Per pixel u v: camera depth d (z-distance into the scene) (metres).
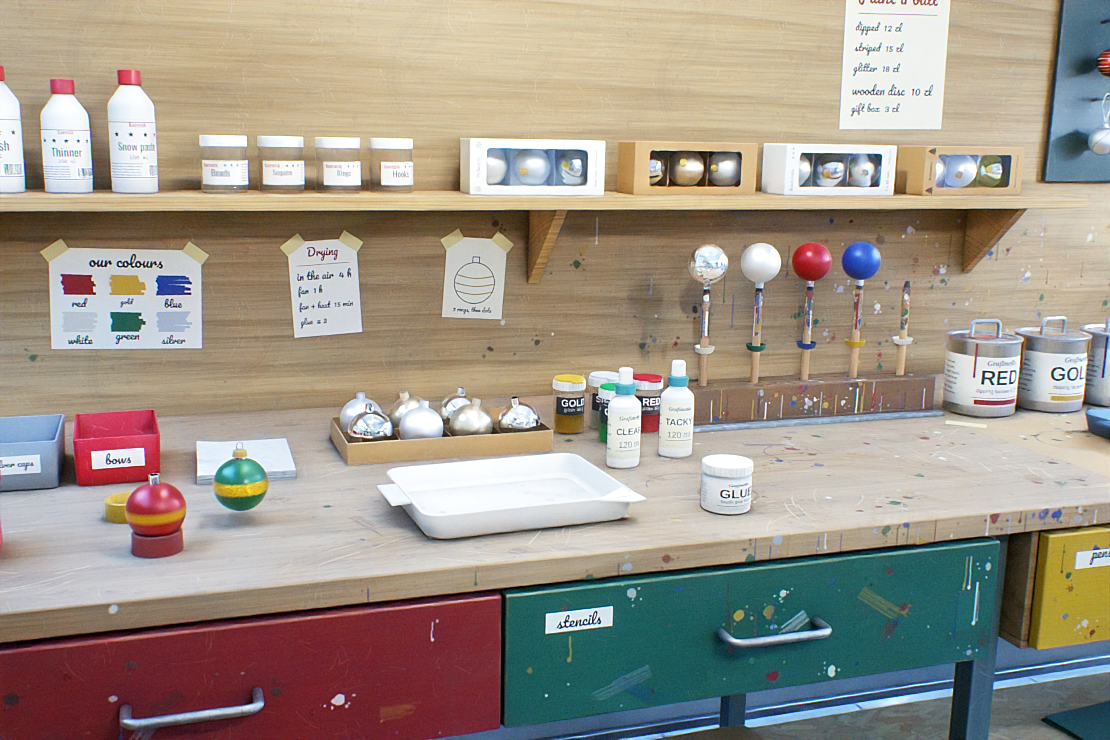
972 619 1.406
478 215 1.874
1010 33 2.120
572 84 1.880
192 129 1.713
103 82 1.663
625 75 1.906
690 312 2.027
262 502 1.379
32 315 1.694
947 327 2.204
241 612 1.126
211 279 1.763
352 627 1.157
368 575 1.161
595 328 1.977
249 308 1.789
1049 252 2.244
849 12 2.010
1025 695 2.366
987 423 1.829
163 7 1.668
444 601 1.185
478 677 1.211
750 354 2.081
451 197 1.686
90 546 1.225
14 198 1.505
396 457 1.553
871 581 1.347
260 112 1.738
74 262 1.697
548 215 1.805
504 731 2.254
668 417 1.590
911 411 1.875
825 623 1.312
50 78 1.640
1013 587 1.472
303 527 1.295
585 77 1.885
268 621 1.130
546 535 1.284
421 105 1.811
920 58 2.071
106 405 1.751
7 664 1.059
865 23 2.023
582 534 1.289
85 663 1.081
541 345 1.952
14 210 1.508
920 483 1.505
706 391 1.749
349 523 1.311
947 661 1.406
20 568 1.161
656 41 1.911
